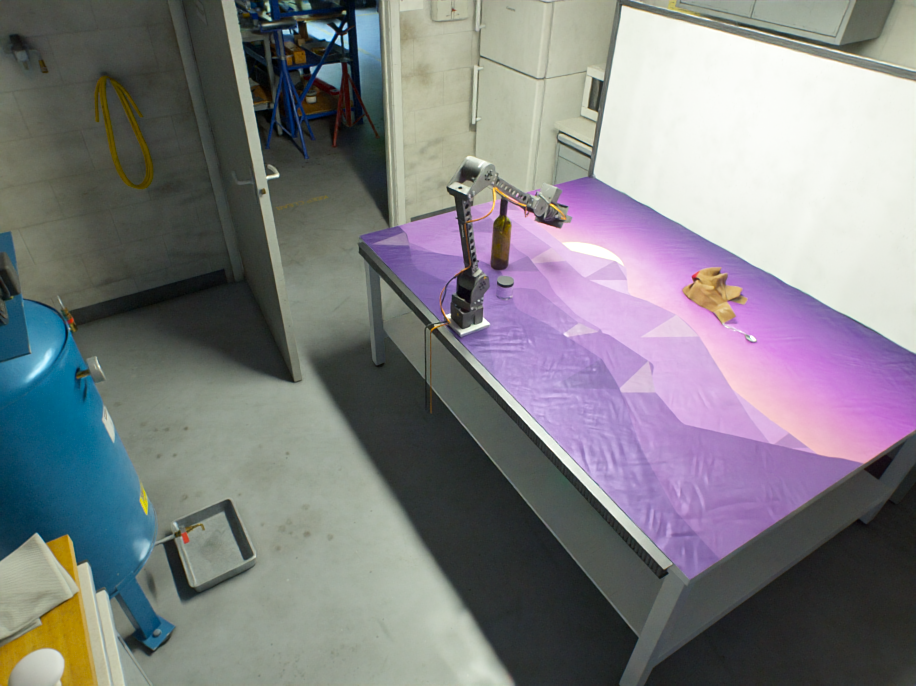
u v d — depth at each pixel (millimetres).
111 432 1701
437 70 3632
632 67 2749
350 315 3412
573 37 3248
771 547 2048
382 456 2628
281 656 1973
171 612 2079
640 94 2756
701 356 2060
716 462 1702
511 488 2509
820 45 2643
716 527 1538
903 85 1884
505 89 3525
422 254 2543
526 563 2247
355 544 2295
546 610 2109
